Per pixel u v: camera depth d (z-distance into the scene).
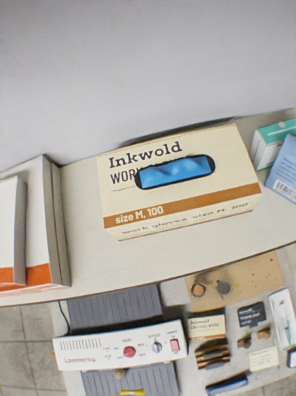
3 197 0.370
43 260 0.353
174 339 0.724
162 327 0.746
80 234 0.421
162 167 0.347
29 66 0.265
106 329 0.827
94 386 0.758
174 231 0.393
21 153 0.416
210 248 0.373
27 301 0.399
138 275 0.381
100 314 0.850
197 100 0.387
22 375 1.566
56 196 0.430
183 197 0.334
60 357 0.764
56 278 0.355
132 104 0.373
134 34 0.259
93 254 0.405
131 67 0.307
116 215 0.343
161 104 0.384
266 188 0.386
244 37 0.275
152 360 0.714
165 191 0.341
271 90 0.380
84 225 0.425
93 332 0.830
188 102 0.389
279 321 0.754
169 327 0.742
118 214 0.343
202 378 0.743
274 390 1.224
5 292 0.351
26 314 1.738
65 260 0.400
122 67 0.304
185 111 0.408
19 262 0.342
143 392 0.722
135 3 0.219
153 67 0.313
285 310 0.762
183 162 0.336
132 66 0.306
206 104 0.399
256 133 0.335
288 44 0.284
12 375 1.576
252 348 0.745
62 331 0.893
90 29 0.241
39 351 1.620
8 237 0.343
